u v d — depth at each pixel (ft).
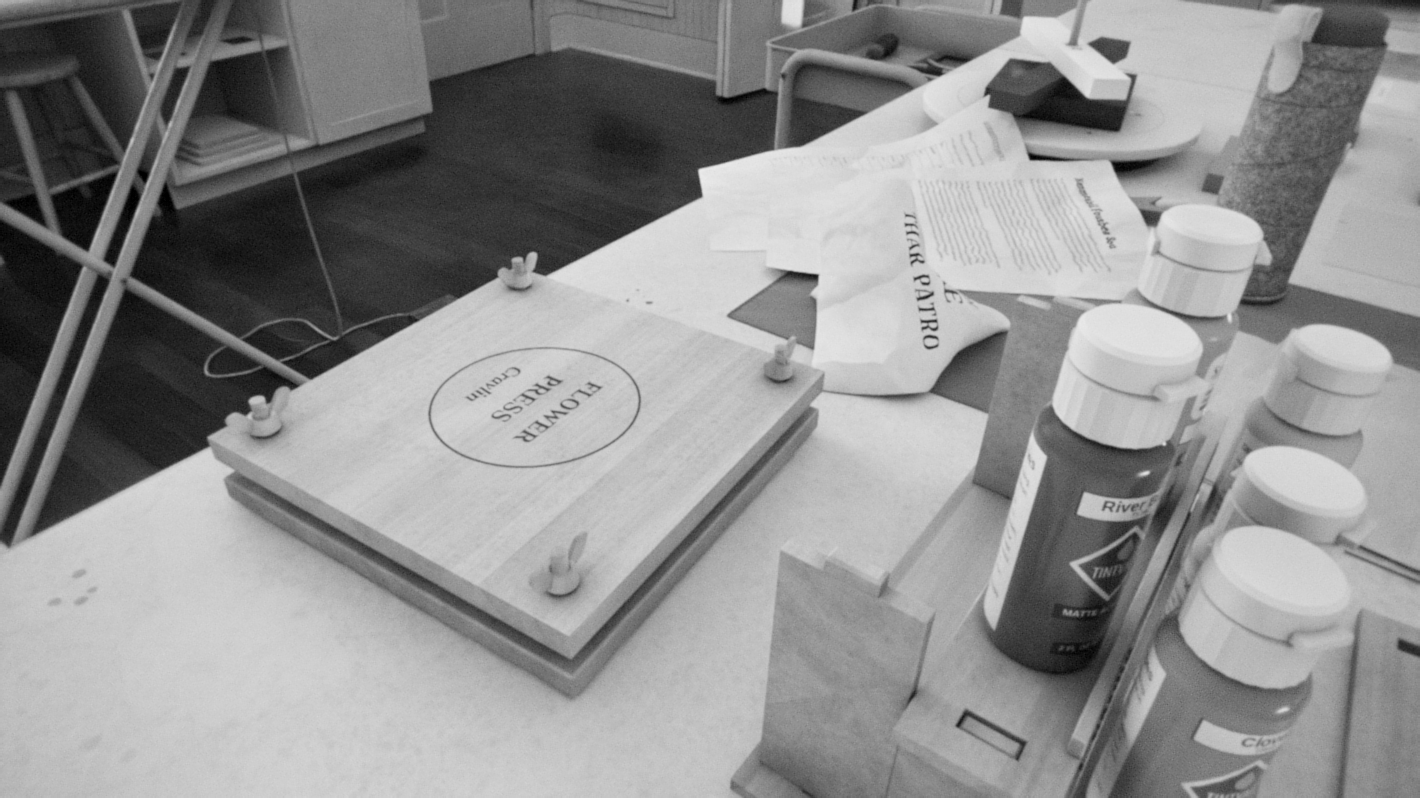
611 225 9.072
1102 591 0.775
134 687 1.092
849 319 1.712
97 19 8.380
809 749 0.939
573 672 1.064
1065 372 0.721
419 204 9.401
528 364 1.477
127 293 7.703
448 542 1.134
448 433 1.319
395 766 1.014
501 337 1.545
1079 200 2.364
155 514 1.343
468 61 13.426
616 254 2.099
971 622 0.888
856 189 2.445
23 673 1.105
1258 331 1.862
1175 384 0.668
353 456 1.271
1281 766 1.038
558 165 10.415
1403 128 3.015
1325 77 1.700
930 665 1.121
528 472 1.250
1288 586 0.636
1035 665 0.833
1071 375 0.710
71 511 5.463
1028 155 2.635
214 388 6.566
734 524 1.353
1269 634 0.636
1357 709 1.081
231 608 1.197
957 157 2.580
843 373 1.656
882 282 1.679
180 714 1.063
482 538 1.141
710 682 1.116
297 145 9.814
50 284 7.804
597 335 1.557
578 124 11.635
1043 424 0.748
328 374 1.440
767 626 1.192
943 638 1.156
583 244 8.695
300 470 1.243
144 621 1.176
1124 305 0.724
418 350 1.505
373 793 0.986
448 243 8.648
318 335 7.206
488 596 1.072
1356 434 0.940
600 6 14.189
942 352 1.626
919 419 1.585
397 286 7.911
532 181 9.993
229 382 6.634
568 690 1.075
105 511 1.346
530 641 1.101
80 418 6.233
